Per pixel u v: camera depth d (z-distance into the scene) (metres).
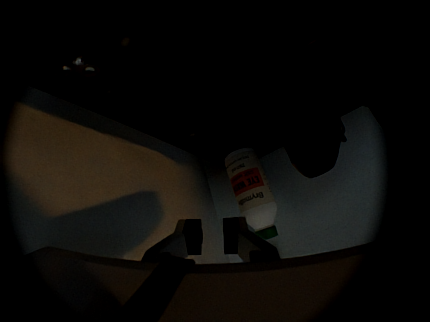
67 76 0.077
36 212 0.126
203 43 0.086
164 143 0.346
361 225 0.222
